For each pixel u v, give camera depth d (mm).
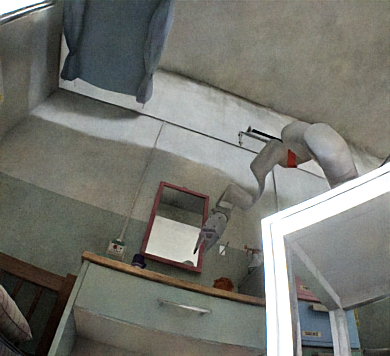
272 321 380
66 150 1652
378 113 2915
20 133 1625
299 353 340
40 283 987
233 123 2550
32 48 1527
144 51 1763
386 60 2494
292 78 2843
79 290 730
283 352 333
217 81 2995
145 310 751
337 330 644
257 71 2855
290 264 457
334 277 636
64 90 2114
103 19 1691
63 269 1133
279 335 362
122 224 1408
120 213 1453
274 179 2087
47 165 1519
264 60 2764
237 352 800
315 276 571
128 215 1441
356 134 3153
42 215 1285
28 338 735
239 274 1403
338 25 2381
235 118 2636
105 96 2224
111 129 1935
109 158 1722
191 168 1899
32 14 1369
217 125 2429
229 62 2835
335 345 613
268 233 507
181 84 2818
